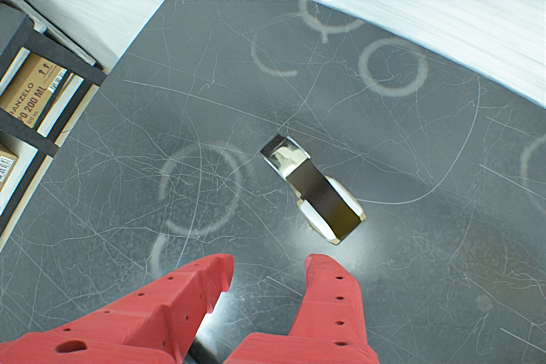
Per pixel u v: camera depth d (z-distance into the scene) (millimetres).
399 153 230
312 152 243
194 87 273
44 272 269
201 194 253
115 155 276
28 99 1242
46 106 1199
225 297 234
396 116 236
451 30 215
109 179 272
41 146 943
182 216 252
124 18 621
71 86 1358
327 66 254
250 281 233
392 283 215
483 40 205
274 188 243
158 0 453
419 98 235
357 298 77
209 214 248
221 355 227
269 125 253
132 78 289
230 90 266
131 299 79
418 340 204
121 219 262
